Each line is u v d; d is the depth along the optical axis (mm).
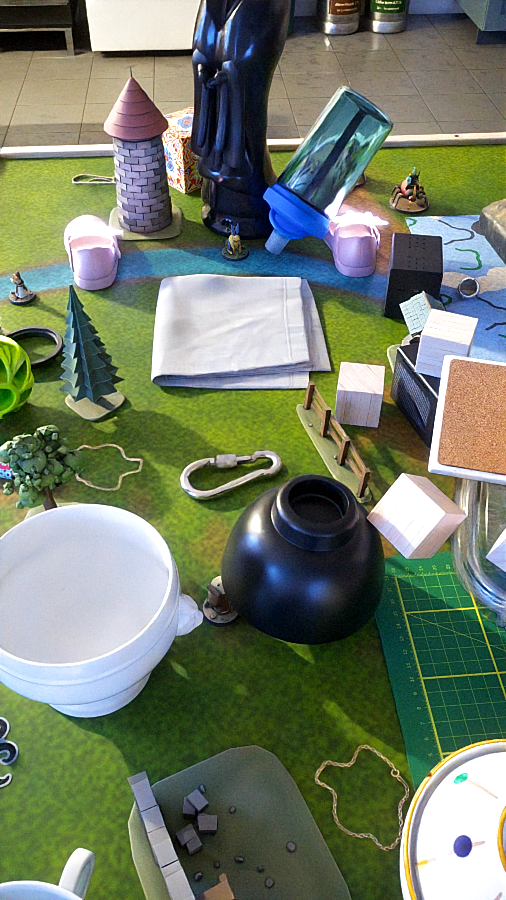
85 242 895
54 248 899
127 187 885
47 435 552
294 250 899
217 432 683
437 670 517
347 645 534
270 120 3395
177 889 361
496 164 1060
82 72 3788
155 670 520
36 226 935
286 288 825
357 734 490
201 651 530
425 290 777
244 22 758
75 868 387
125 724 493
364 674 519
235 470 651
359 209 969
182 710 500
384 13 4149
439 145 1101
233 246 878
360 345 773
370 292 839
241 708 501
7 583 499
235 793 460
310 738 488
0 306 817
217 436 680
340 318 805
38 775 470
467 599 557
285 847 439
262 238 918
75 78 3732
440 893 352
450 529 509
